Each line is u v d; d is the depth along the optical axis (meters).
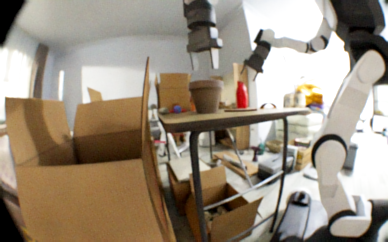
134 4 1.264
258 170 1.136
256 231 0.541
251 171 1.248
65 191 0.108
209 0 0.268
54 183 0.100
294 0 1.120
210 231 0.411
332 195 0.255
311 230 0.304
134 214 0.148
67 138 0.327
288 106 2.250
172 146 1.301
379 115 1.042
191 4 0.257
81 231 0.090
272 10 1.561
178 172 0.813
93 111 0.454
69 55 1.626
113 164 0.169
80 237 0.082
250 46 1.719
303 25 1.744
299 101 2.074
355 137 0.883
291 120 1.694
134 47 2.345
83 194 0.125
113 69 2.221
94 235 0.099
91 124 0.429
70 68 1.710
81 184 0.130
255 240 0.476
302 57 3.080
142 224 0.145
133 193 0.163
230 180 1.181
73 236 0.074
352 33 0.149
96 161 0.425
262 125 1.904
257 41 0.538
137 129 0.506
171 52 2.710
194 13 0.267
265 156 1.648
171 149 1.312
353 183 0.540
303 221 0.365
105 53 2.075
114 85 2.278
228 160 1.580
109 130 0.455
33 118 0.140
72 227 0.083
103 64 2.099
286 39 0.462
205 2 0.252
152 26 2.033
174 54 2.745
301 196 0.508
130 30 1.960
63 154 0.279
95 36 1.674
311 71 2.983
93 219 0.113
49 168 0.104
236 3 1.527
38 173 0.083
